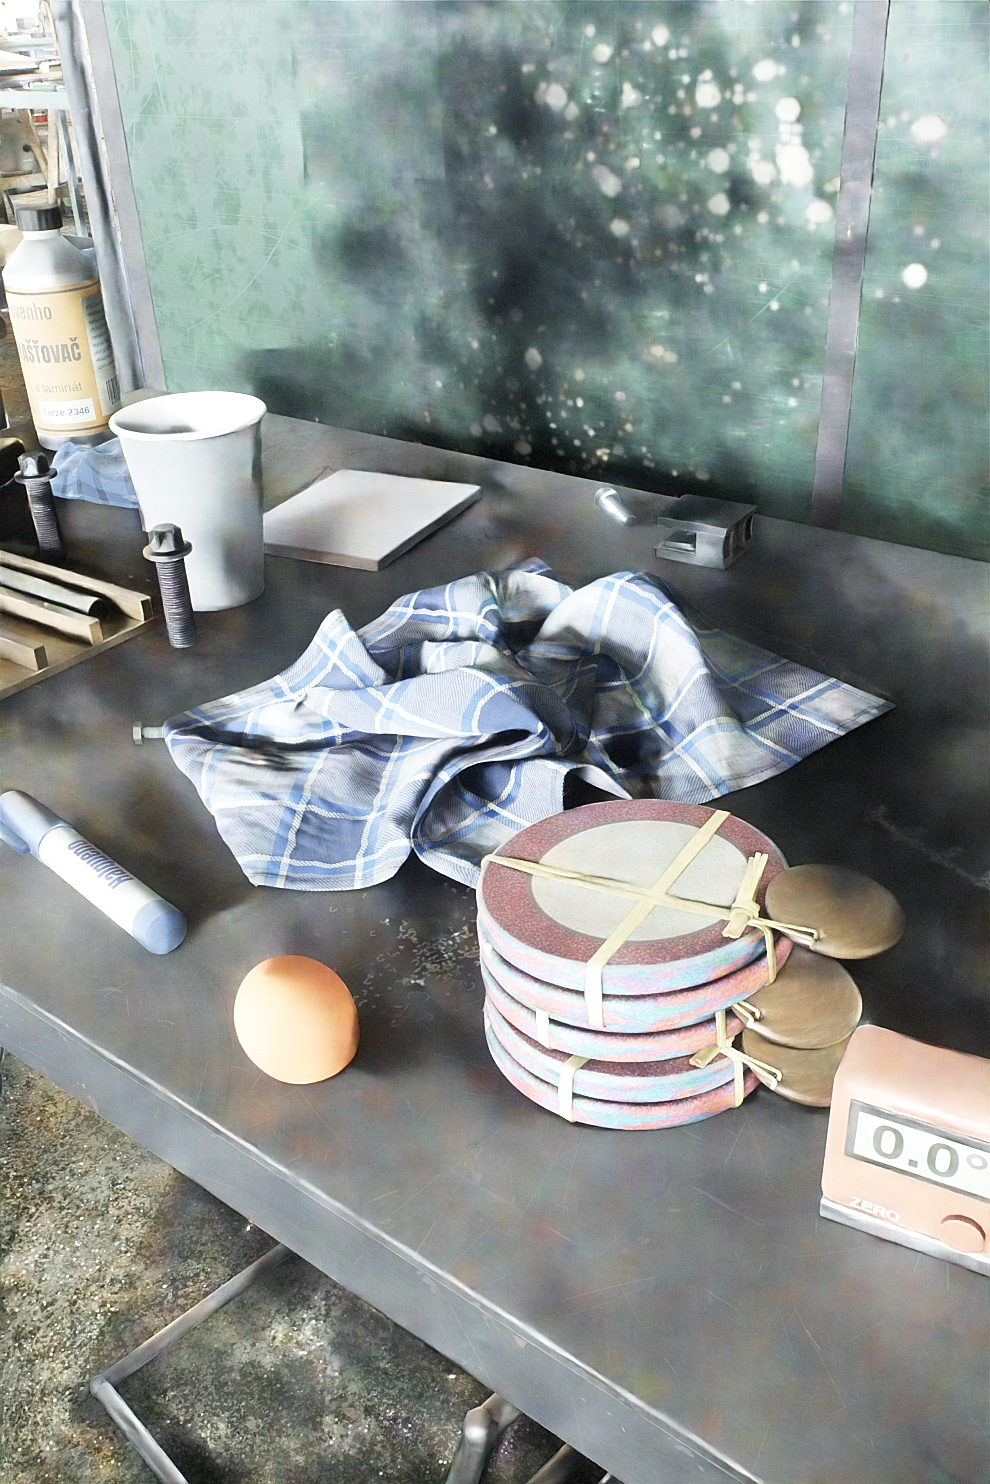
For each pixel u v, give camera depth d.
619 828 0.453
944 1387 0.345
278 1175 0.421
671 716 0.645
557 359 1.157
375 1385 1.221
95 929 0.528
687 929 0.397
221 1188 0.458
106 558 0.877
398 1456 1.162
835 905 0.394
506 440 1.231
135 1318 1.293
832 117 0.925
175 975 0.501
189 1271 1.338
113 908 0.518
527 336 1.166
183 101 1.303
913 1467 0.327
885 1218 0.380
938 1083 0.359
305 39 1.179
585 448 1.179
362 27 1.136
